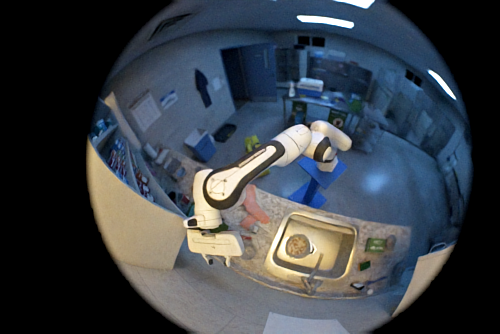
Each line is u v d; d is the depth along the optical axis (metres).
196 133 2.183
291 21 1.538
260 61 2.620
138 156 0.540
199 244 0.263
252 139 2.161
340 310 0.197
